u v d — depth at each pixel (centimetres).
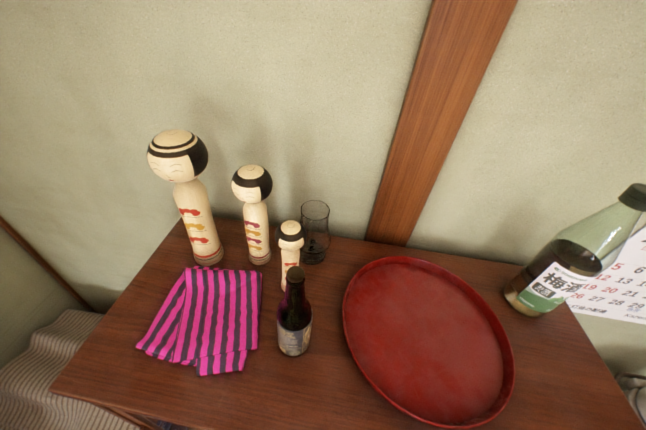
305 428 40.9
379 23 42.3
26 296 114.8
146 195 78.6
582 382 47.7
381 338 51.1
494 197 59.0
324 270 63.1
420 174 56.6
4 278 105.9
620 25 37.7
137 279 58.9
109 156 71.0
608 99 43.6
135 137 65.4
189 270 57.1
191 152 43.5
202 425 40.6
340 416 42.2
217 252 62.1
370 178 61.4
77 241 102.9
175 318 51.3
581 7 37.2
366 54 45.4
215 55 49.7
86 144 69.6
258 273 58.6
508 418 43.1
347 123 53.8
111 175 75.6
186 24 47.1
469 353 49.9
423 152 53.3
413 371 47.1
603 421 43.4
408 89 46.6
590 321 81.1
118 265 109.9
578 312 78.6
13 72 59.4
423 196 60.1
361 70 47.1
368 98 50.0
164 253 64.6
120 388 43.6
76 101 61.5
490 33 39.4
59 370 99.8
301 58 47.5
